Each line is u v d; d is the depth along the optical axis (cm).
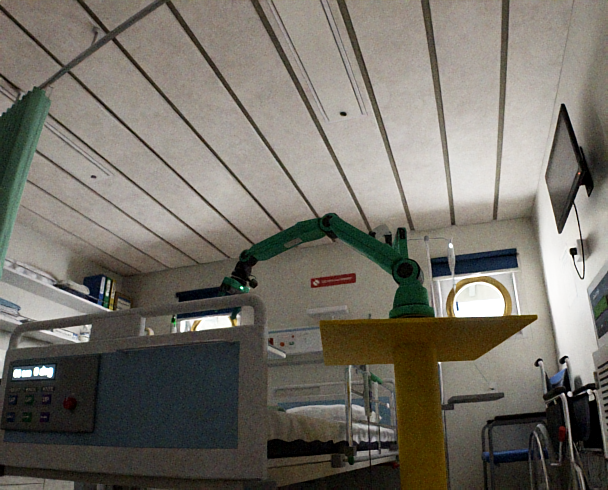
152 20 151.8
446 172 265.9
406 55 177.6
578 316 220.4
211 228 317.0
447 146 239.4
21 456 108.7
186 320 358.6
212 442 96.6
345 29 164.0
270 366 325.9
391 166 258.7
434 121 218.9
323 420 148.0
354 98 199.1
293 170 255.4
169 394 103.0
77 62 151.7
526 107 208.4
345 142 233.2
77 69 169.2
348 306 331.4
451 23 161.8
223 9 150.9
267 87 191.9
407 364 123.7
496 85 194.5
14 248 282.2
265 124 215.9
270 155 240.6
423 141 234.3
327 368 320.3
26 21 143.4
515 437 275.3
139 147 224.3
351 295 333.6
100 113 196.5
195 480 97.5
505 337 125.1
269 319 343.8
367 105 206.7
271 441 105.7
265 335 103.2
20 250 287.1
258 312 104.4
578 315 220.2
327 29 161.2
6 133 153.9
